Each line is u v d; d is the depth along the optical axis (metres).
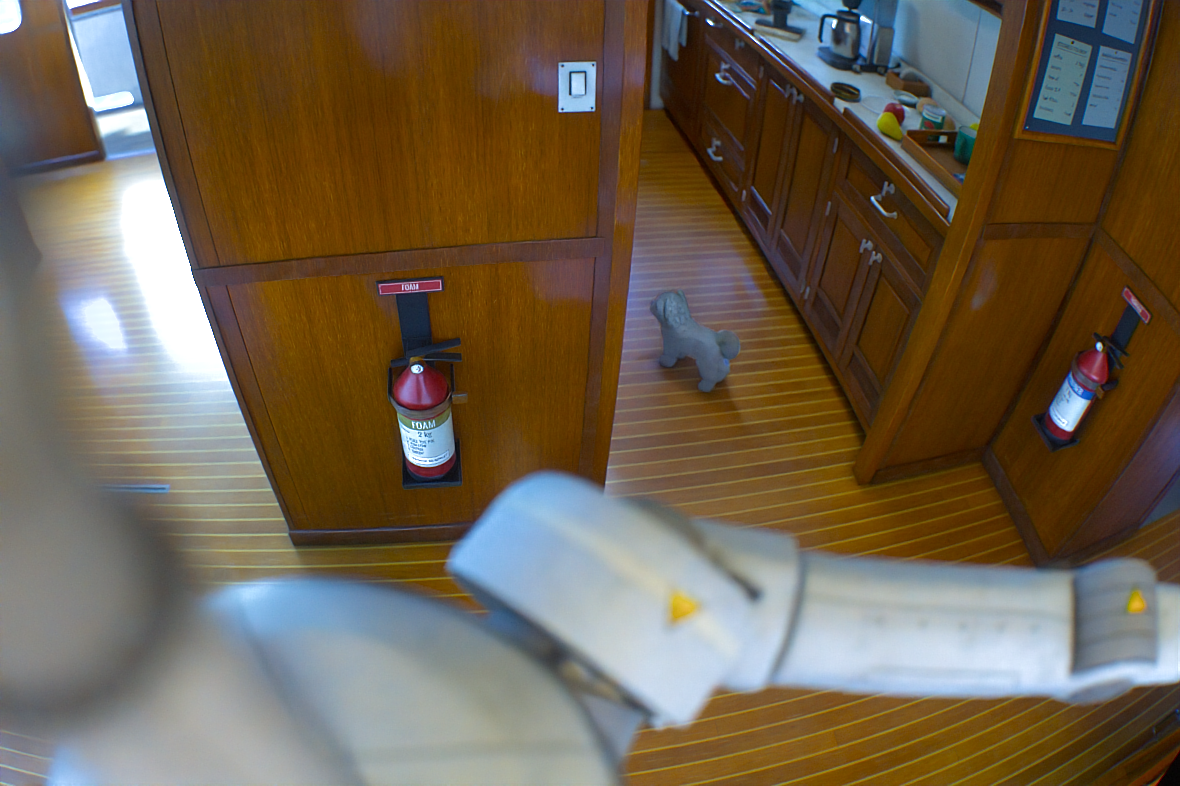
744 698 1.541
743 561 0.423
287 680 0.309
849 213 2.084
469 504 1.889
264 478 2.160
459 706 0.301
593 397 1.652
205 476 2.166
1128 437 1.308
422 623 0.351
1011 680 0.345
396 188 1.282
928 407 1.809
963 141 1.679
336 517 1.897
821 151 2.224
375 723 0.293
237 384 1.556
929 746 1.330
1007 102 1.190
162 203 3.536
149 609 0.092
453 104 1.186
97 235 3.342
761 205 2.797
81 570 0.077
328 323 1.468
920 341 1.655
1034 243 1.446
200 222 1.292
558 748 0.296
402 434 1.549
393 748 0.284
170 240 3.248
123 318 2.805
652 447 2.201
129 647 0.087
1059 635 0.341
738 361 2.472
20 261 0.058
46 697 0.078
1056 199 1.360
